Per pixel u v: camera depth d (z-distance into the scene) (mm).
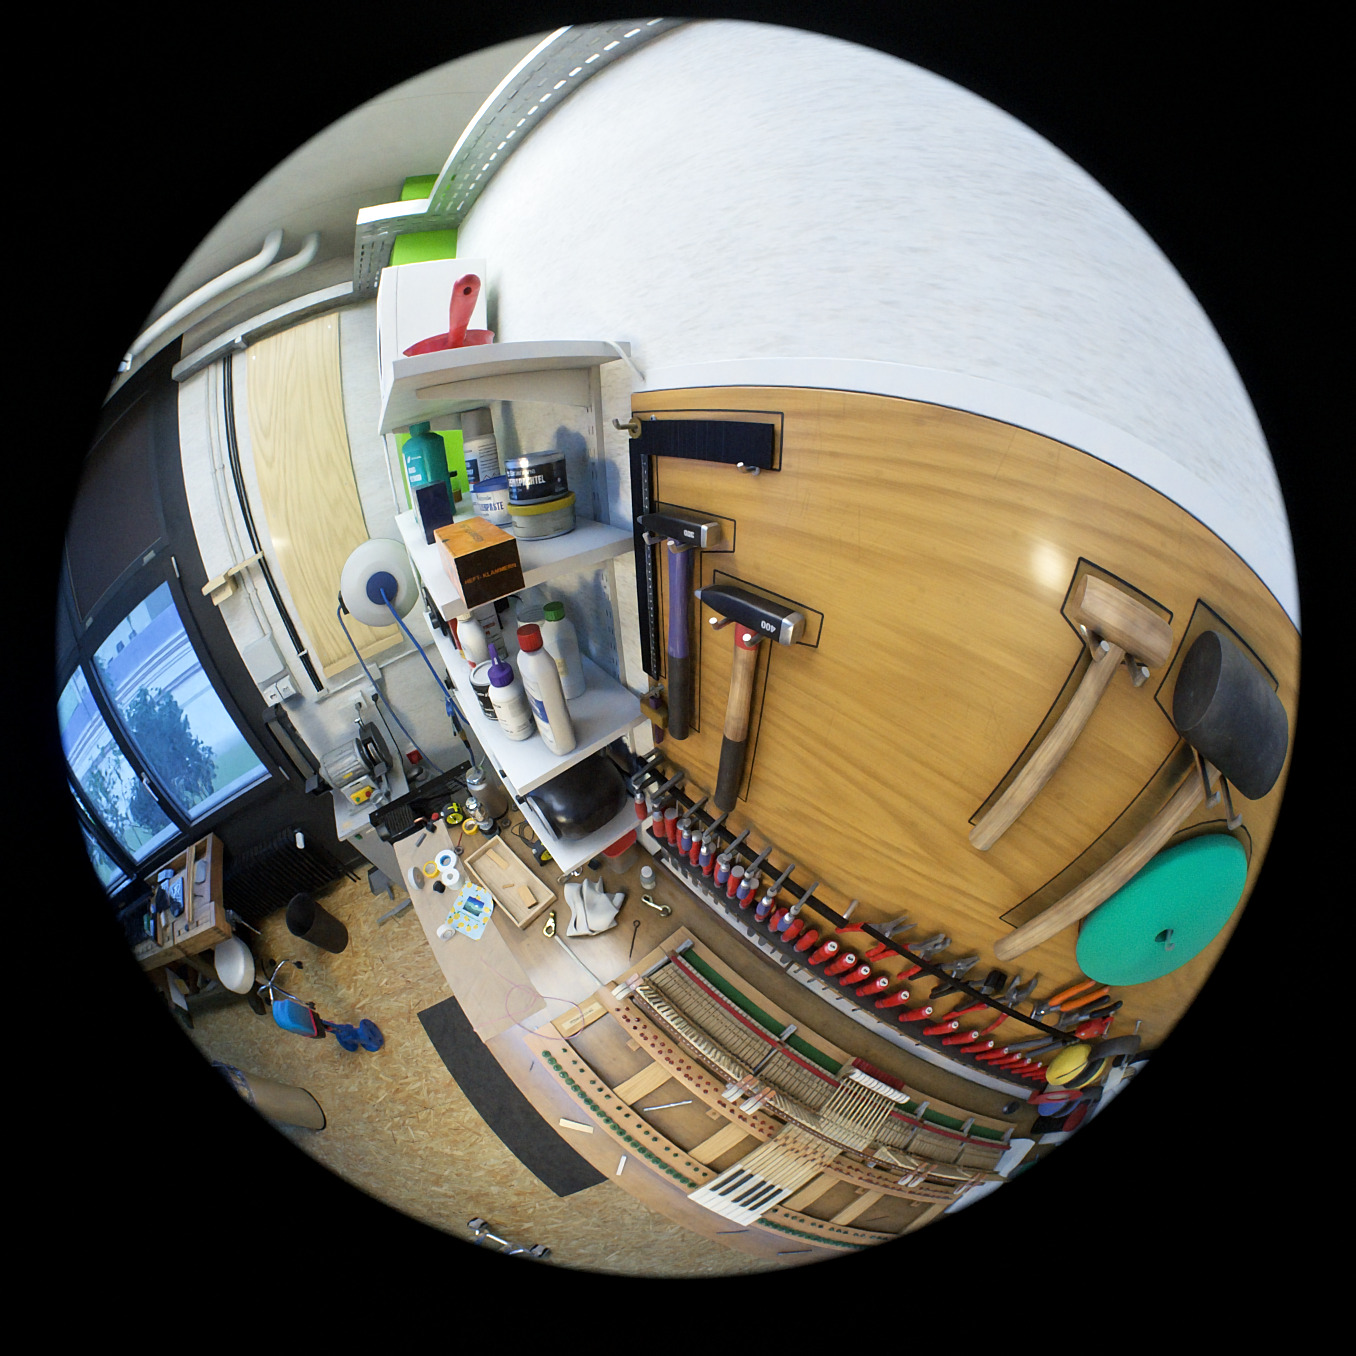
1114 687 137
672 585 412
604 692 680
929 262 128
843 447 240
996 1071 200
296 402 732
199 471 493
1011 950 191
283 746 957
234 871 815
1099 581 122
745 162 145
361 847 1231
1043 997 183
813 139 94
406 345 441
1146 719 116
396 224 365
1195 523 56
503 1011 636
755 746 461
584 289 364
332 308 626
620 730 611
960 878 281
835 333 212
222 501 643
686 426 330
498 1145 480
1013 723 211
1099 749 152
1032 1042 166
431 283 396
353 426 980
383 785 1373
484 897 918
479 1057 895
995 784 233
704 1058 505
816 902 425
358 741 1278
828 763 378
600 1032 626
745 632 359
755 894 581
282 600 1011
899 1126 250
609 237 290
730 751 443
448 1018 1030
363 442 1043
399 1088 572
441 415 678
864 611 285
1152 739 111
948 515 204
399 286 357
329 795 1398
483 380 336
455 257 593
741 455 302
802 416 252
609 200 253
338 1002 848
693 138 142
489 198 381
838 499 263
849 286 181
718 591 365
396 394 274
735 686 398
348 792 1211
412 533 600
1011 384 140
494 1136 523
